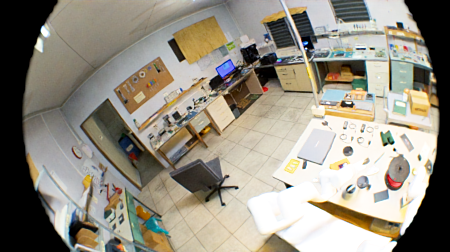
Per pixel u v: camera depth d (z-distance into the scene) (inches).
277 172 46.52
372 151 32.25
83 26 31.75
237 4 136.57
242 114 148.47
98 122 154.75
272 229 18.66
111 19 45.66
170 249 56.46
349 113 46.15
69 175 45.56
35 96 24.83
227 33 152.82
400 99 33.80
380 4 45.08
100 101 93.88
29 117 21.83
